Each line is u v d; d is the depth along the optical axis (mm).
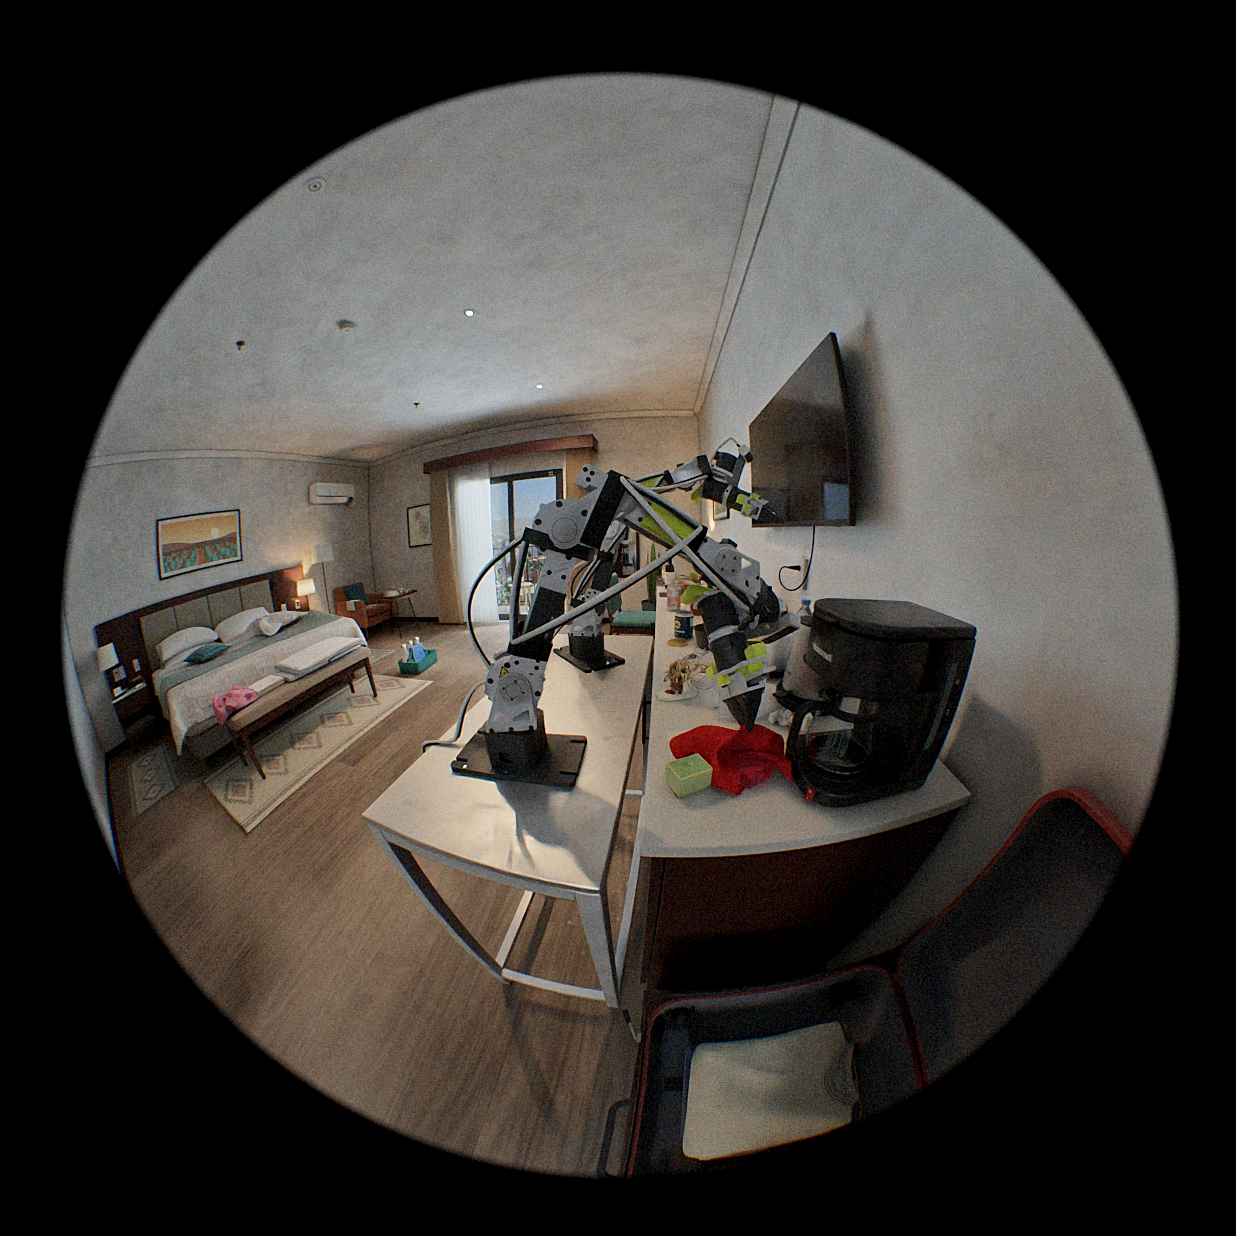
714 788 443
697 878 369
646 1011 236
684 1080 136
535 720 472
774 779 445
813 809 370
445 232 644
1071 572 142
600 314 1663
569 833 365
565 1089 229
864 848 333
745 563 2032
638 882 1007
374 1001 349
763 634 545
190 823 507
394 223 451
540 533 401
